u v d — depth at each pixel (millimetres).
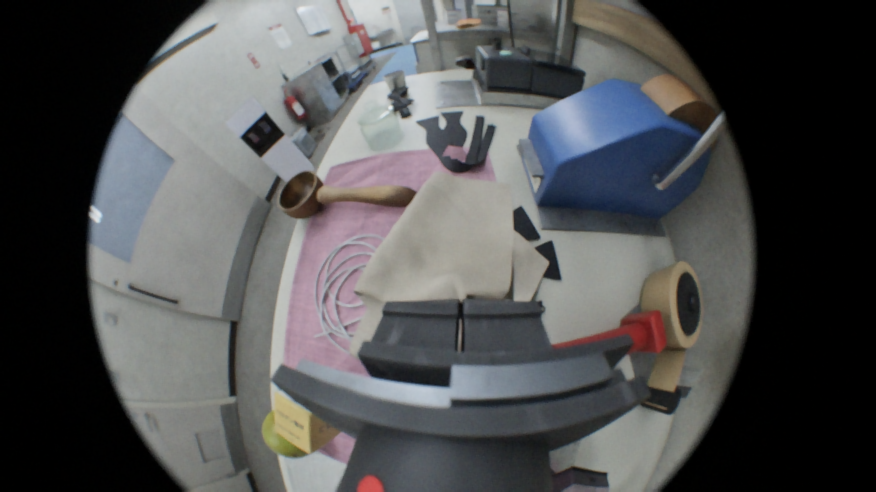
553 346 125
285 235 1390
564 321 154
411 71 2258
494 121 269
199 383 638
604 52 124
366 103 386
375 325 181
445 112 299
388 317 60
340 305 206
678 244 118
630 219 161
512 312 52
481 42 733
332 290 215
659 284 103
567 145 124
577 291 160
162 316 479
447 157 246
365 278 173
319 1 967
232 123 746
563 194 167
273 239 1417
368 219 240
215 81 550
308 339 199
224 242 1102
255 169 1386
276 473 628
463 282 141
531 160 171
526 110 271
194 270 804
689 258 95
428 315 58
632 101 63
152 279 418
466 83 337
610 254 161
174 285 610
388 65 2713
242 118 785
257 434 797
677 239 120
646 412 73
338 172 291
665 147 58
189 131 550
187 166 627
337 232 244
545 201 185
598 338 110
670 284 85
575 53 210
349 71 2048
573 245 176
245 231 1327
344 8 1563
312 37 1371
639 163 91
